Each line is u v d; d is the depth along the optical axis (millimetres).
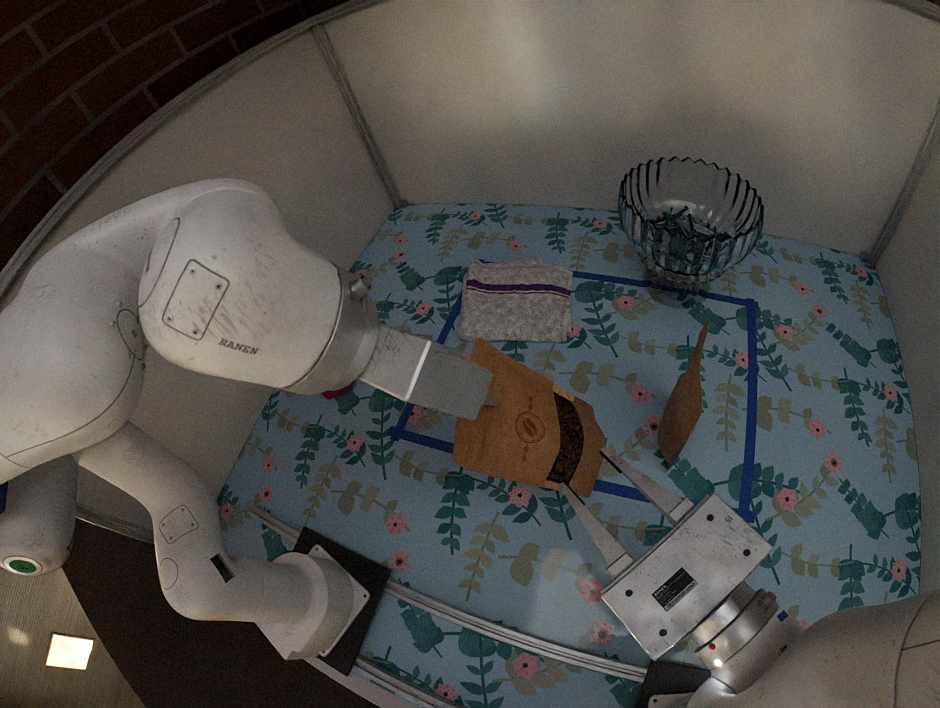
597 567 487
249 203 161
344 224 892
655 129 633
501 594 497
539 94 658
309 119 702
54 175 338
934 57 234
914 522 362
